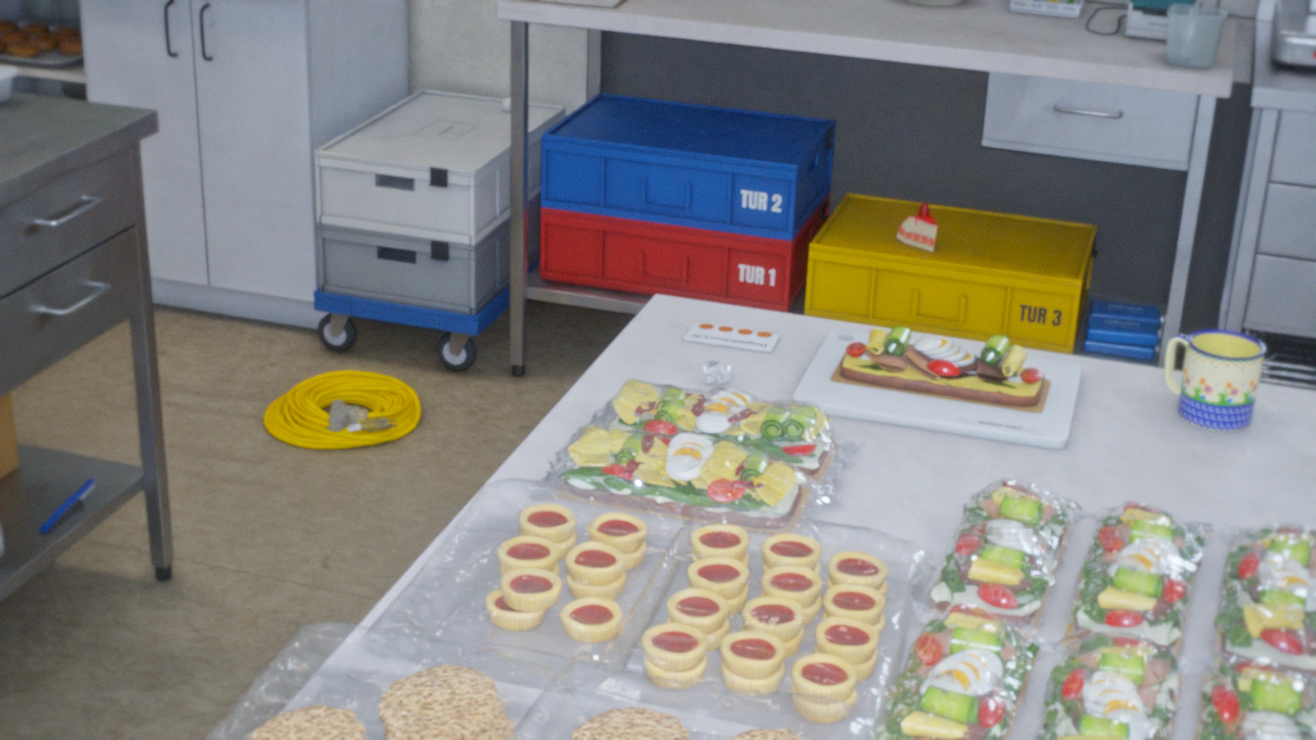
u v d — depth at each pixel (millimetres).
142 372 3214
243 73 4247
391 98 4653
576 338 4537
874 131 4415
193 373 4261
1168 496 1824
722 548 1636
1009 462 1884
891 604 1612
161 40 4281
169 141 4379
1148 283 4349
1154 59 3649
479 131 4391
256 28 4192
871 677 1503
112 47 4329
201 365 4305
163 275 4533
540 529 1644
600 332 4579
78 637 3198
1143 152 3657
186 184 4411
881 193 4469
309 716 1370
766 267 4096
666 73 4522
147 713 2994
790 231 4038
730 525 1662
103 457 3845
